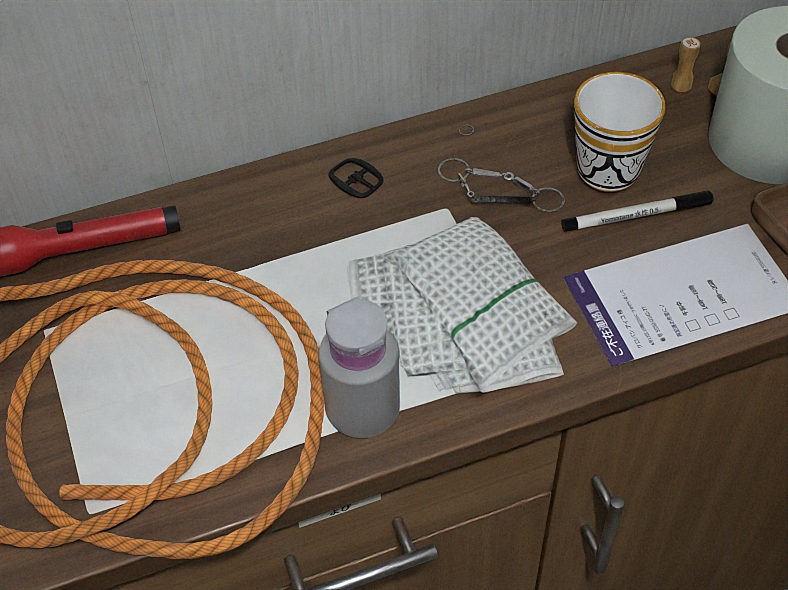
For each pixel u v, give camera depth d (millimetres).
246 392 958
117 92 1016
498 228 1062
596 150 1035
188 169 1114
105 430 940
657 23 1197
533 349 954
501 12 1108
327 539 985
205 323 1003
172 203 1089
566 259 1038
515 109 1155
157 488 882
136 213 1048
